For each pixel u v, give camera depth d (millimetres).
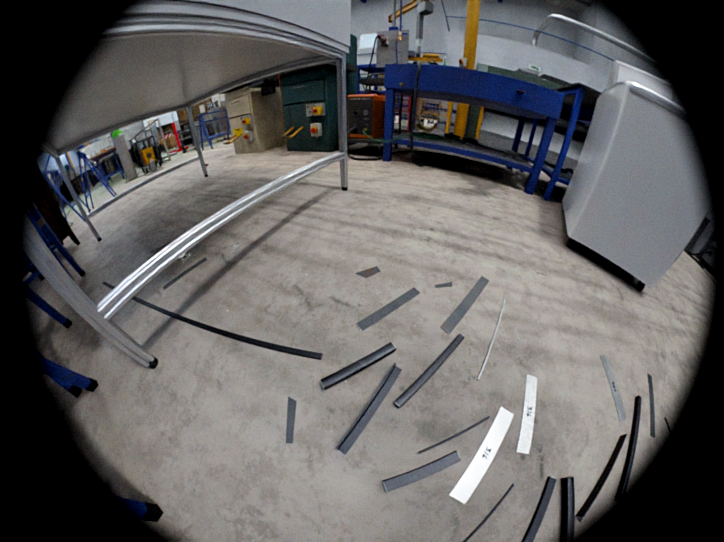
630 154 367
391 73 1150
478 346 423
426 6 2034
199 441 232
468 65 2084
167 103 790
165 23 133
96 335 321
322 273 605
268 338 433
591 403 259
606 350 350
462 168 1619
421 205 974
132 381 272
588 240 643
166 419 241
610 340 370
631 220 455
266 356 398
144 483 122
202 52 346
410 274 608
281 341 430
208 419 270
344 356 412
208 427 258
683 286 474
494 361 390
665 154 246
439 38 5648
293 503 186
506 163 1239
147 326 399
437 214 908
